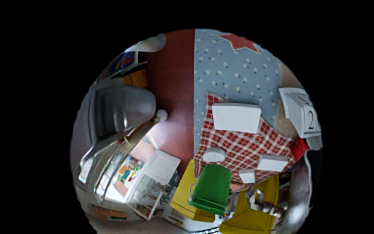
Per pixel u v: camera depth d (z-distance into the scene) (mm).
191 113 1183
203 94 165
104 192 761
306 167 109
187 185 1736
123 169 4493
